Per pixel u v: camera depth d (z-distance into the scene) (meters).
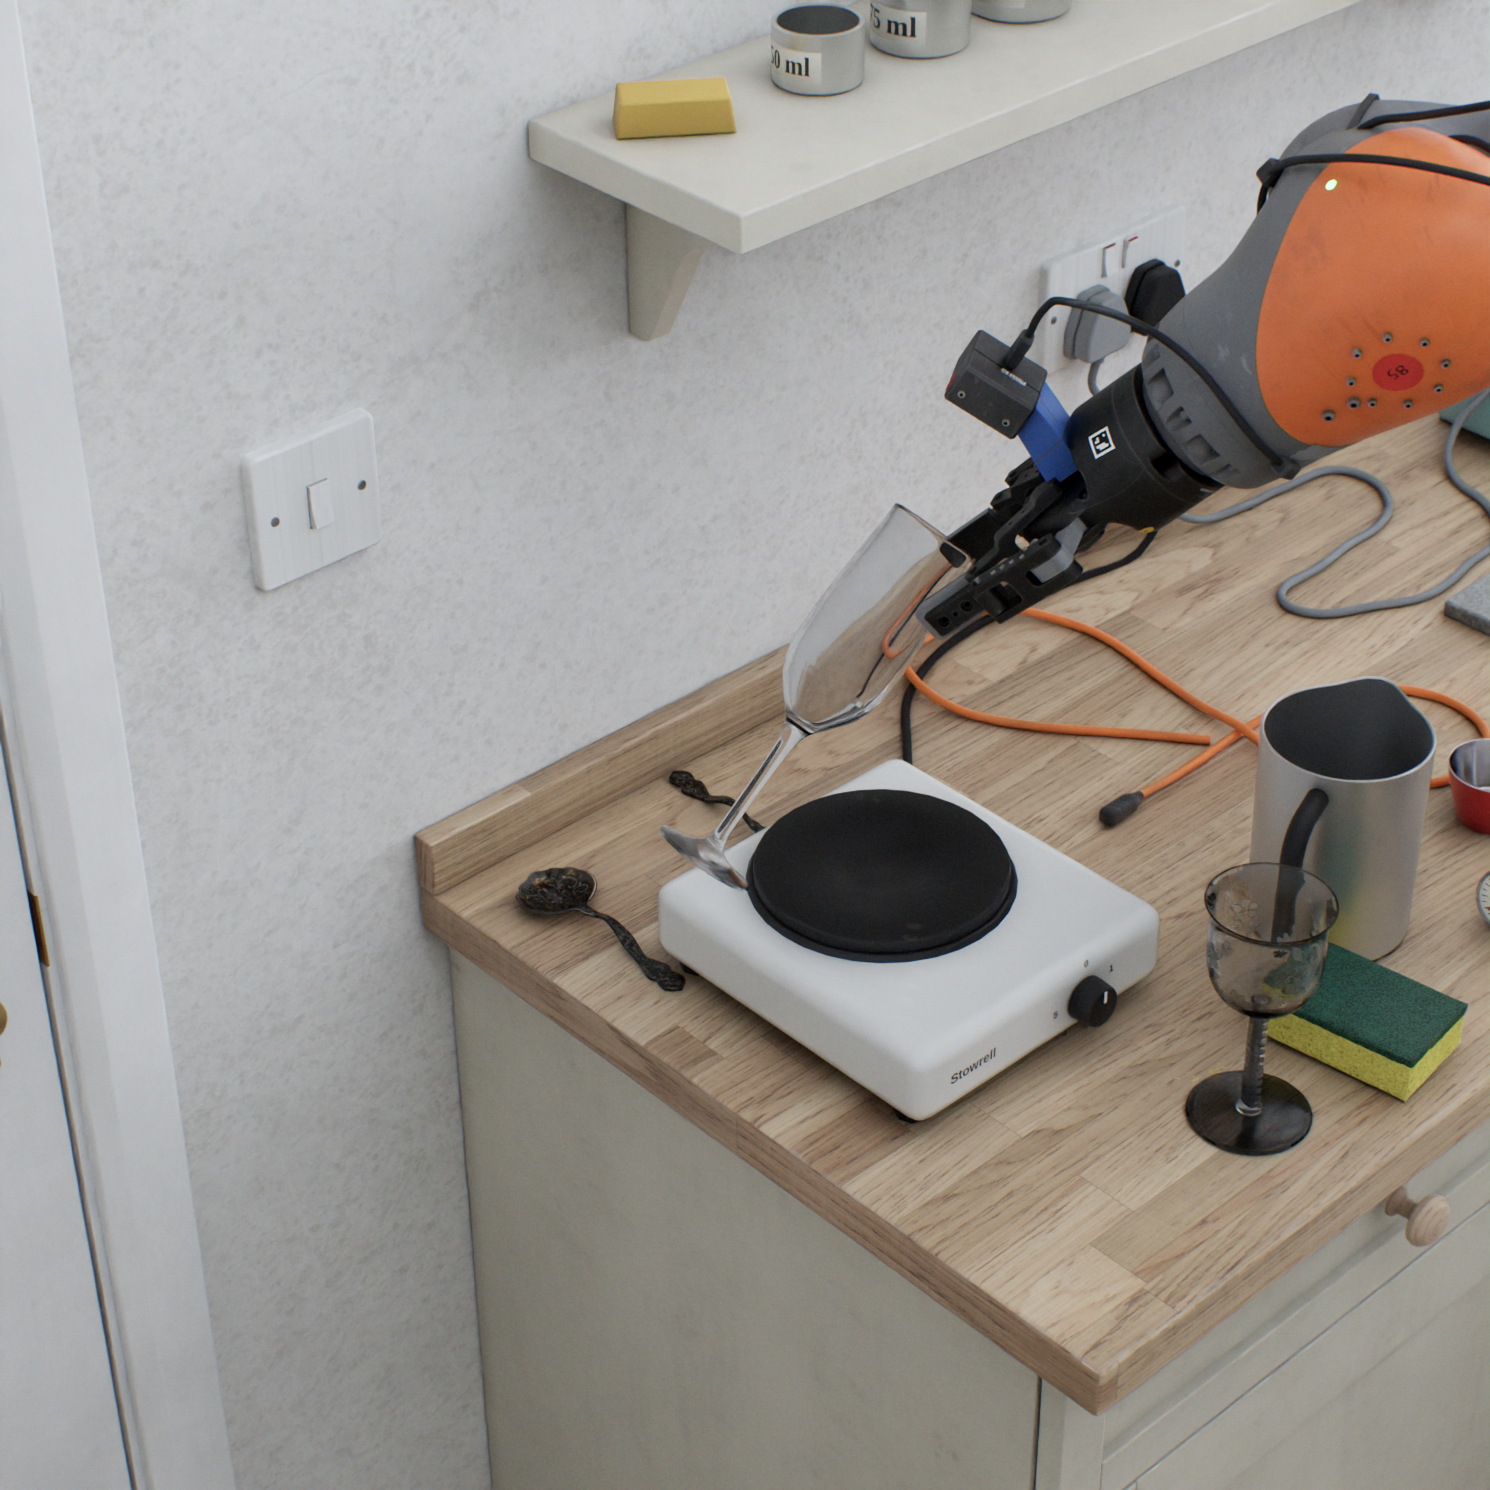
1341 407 1.454
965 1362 1.729
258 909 1.867
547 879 1.950
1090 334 2.157
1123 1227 1.689
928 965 1.781
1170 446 1.518
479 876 1.960
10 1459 1.919
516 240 1.787
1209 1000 1.850
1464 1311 2.031
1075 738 2.083
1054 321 2.157
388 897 1.943
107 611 1.691
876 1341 1.792
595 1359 2.072
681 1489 2.052
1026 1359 1.645
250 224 1.649
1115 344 2.180
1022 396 1.538
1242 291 1.462
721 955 1.820
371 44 1.655
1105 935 1.805
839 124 1.741
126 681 1.721
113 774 1.723
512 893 1.945
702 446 1.972
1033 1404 1.694
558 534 1.913
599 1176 1.967
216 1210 1.953
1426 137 1.435
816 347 2.008
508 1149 2.047
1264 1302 1.813
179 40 1.570
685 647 2.042
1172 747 2.073
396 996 1.987
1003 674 2.149
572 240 1.818
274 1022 1.918
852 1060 1.759
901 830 1.871
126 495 1.667
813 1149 1.744
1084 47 1.832
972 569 1.576
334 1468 2.146
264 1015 1.909
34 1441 1.928
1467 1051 1.809
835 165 1.694
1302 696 1.876
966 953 1.790
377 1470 2.181
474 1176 2.101
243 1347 2.026
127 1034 1.813
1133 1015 1.839
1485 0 2.383
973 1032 1.738
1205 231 2.254
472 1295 2.173
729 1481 1.997
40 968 1.777
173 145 1.594
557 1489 2.198
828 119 1.747
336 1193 2.026
